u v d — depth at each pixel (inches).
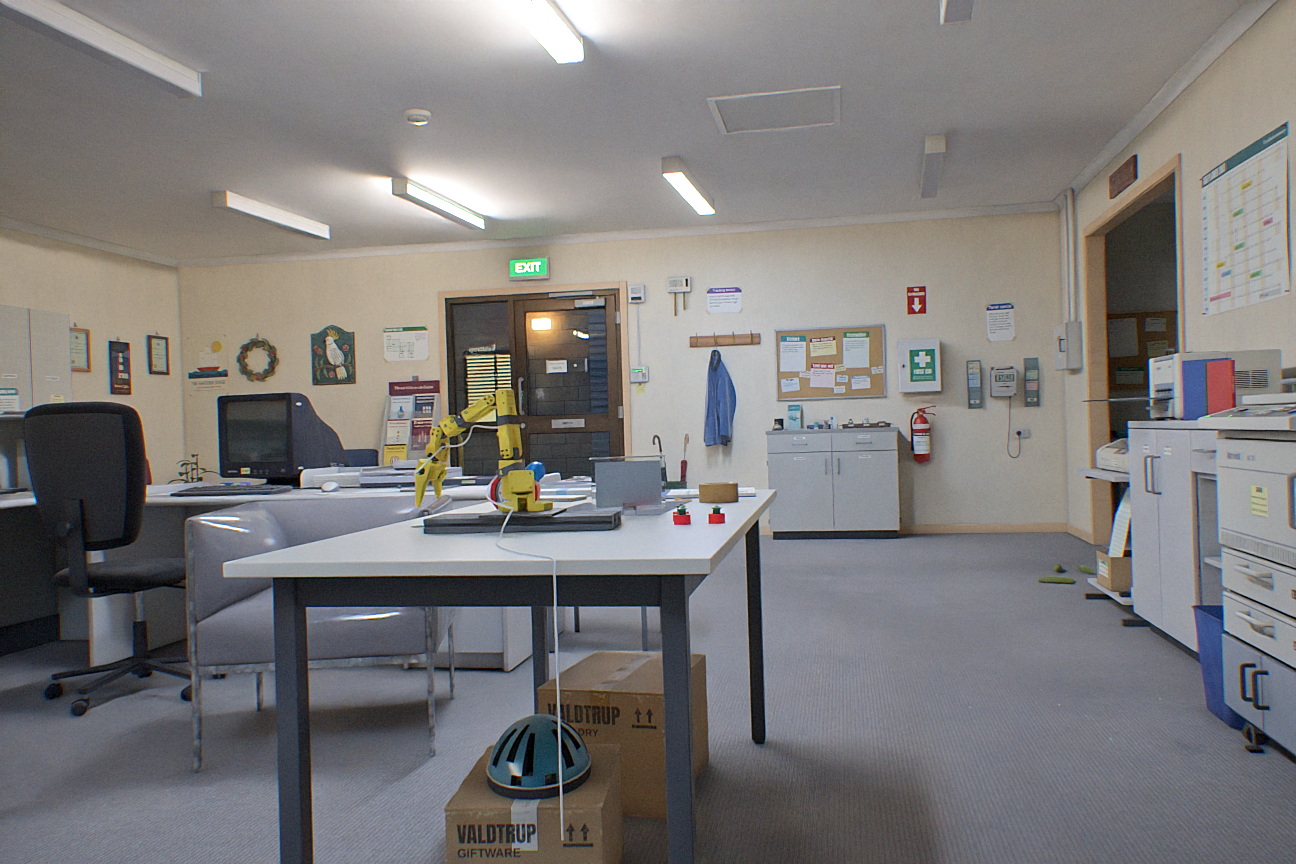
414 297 366.62
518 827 76.11
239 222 318.87
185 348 382.94
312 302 373.65
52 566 197.01
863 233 338.24
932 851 89.12
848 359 339.07
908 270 335.81
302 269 374.19
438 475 86.04
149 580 146.08
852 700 137.53
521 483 81.74
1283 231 164.68
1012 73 203.17
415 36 174.47
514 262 357.33
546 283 357.82
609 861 79.22
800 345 341.85
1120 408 324.75
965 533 331.64
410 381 365.52
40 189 272.05
